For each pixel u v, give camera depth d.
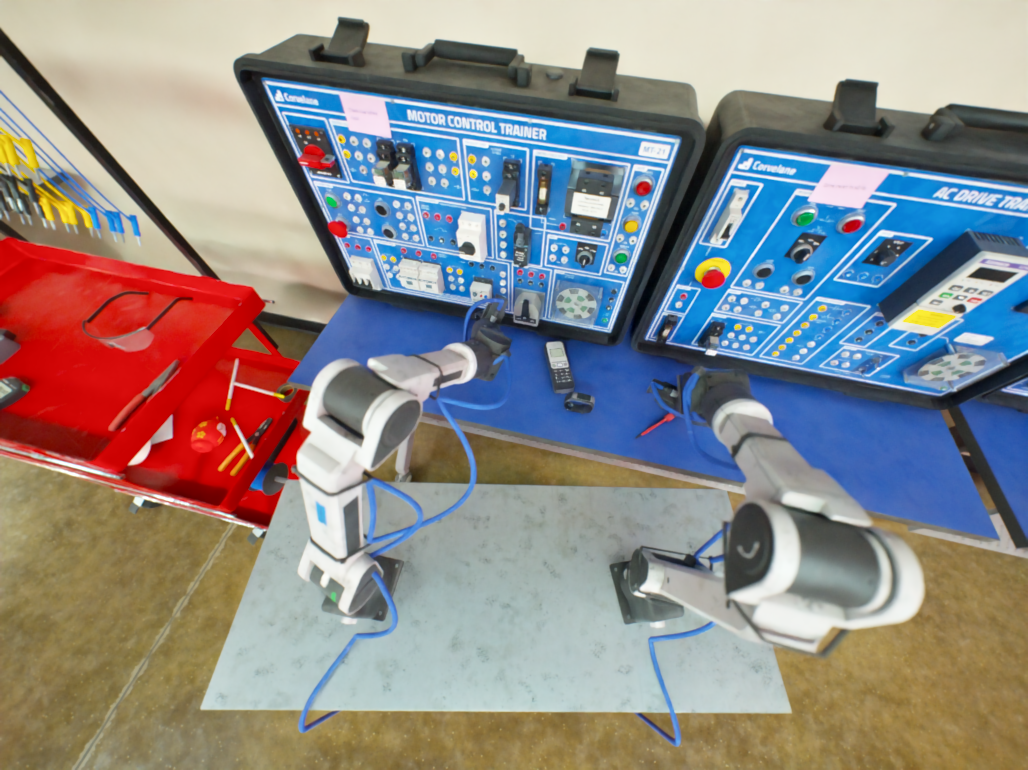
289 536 0.626
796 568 0.233
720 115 0.551
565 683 0.532
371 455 0.338
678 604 0.497
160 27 0.853
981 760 1.068
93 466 0.627
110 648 1.134
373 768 1.012
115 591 1.216
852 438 0.792
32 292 0.870
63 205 0.708
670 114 0.484
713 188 0.563
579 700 0.522
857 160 0.494
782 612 0.264
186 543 1.303
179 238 0.773
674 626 0.575
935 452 0.781
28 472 1.419
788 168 0.517
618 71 0.734
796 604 0.262
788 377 0.846
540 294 0.820
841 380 0.841
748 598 0.265
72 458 0.604
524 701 0.519
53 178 1.226
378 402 0.339
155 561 1.268
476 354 0.505
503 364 0.866
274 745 1.029
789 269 0.642
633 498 0.684
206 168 1.158
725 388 0.418
